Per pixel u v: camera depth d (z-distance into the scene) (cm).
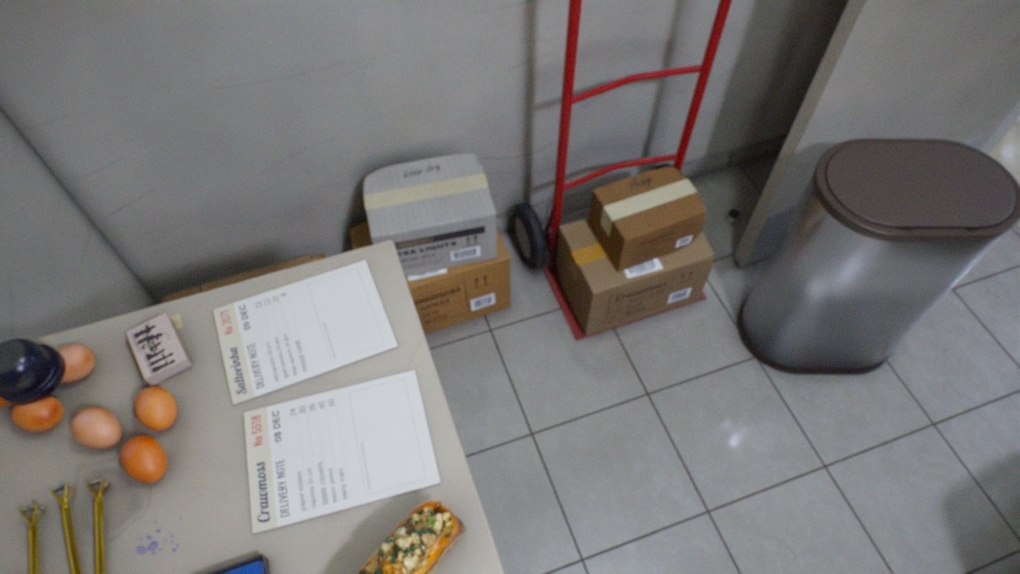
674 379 182.8
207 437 79.9
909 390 180.3
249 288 91.6
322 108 152.9
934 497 164.5
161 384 83.8
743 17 174.4
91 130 137.9
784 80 200.2
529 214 189.1
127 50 127.5
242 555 72.5
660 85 184.1
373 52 145.9
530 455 171.6
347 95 152.4
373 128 162.4
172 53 130.9
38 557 71.9
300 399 82.2
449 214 160.7
